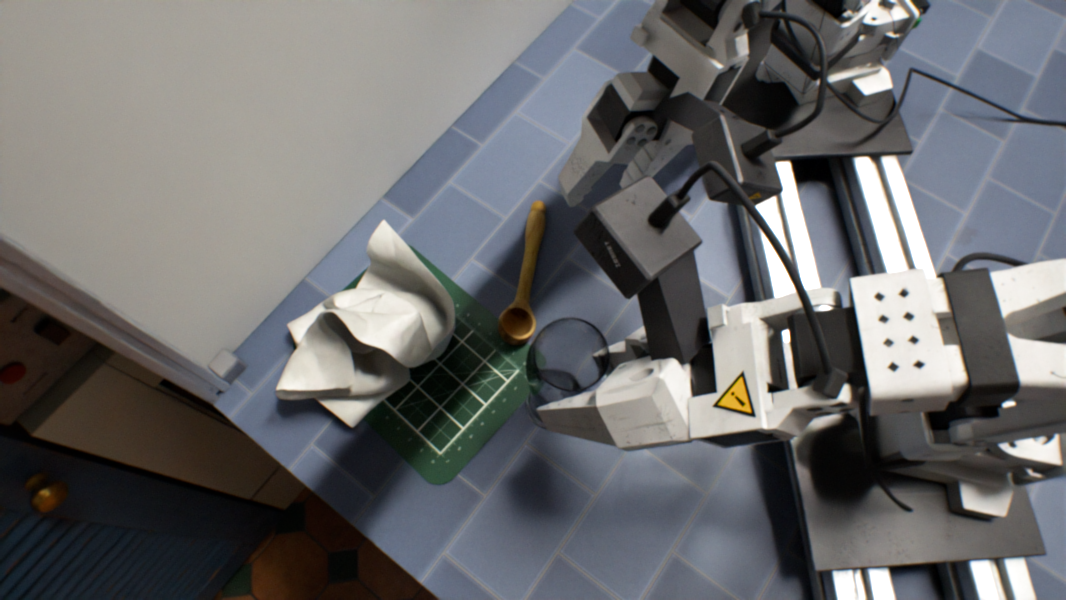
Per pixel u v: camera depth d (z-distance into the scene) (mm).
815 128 562
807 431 457
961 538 427
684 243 298
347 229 576
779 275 513
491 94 640
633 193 300
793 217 534
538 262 565
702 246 570
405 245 495
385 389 491
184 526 919
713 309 303
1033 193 588
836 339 269
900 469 435
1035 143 610
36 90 292
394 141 560
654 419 301
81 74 306
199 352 498
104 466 701
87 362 593
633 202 297
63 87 302
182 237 418
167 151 372
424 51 523
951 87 589
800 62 503
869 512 435
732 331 299
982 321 249
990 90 636
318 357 470
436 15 509
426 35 513
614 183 597
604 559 469
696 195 591
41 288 334
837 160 585
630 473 493
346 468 497
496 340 534
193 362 467
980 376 243
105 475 711
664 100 394
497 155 611
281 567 1205
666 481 490
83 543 751
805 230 529
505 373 523
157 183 378
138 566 883
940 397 247
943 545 426
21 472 605
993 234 571
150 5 315
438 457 497
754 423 278
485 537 476
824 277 556
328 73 446
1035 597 418
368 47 465
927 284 258
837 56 494
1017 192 588
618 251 288
